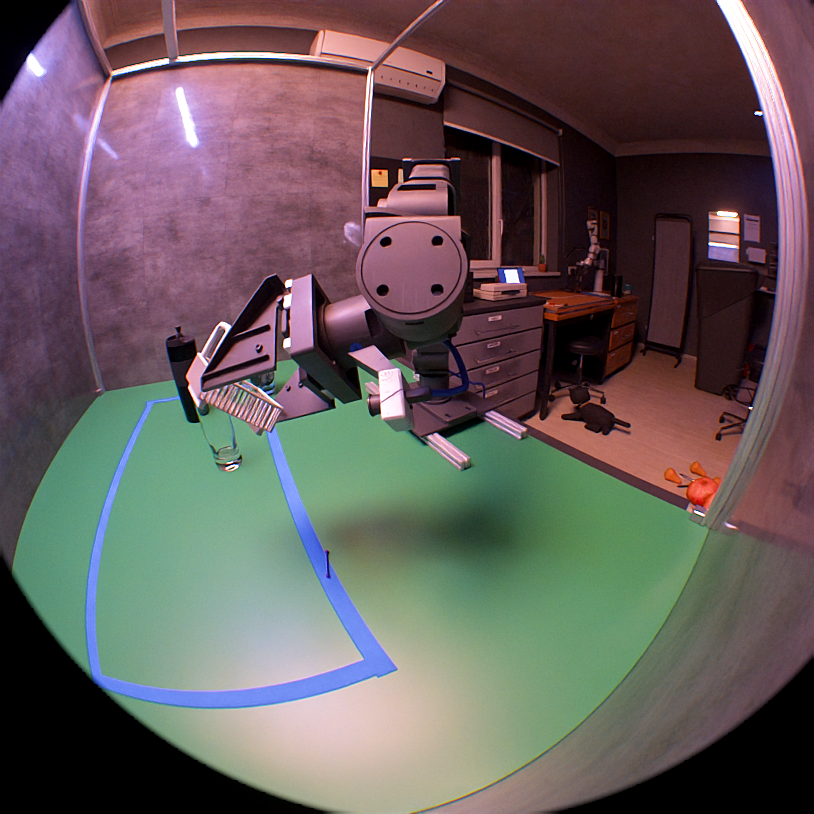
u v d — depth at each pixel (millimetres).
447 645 181
